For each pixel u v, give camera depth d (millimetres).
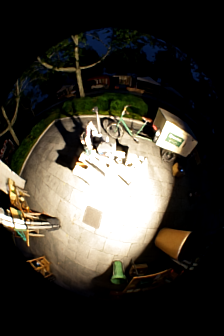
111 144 1057
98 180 1049
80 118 3458
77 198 1570
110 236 1167
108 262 784
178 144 1302
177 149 1423
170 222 1171
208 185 1339
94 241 1086
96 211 1446
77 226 1234
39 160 2155
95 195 1625
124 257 863
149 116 3302
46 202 1403
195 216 978
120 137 2358
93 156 1252
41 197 1445
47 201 1424
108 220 1354
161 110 1357
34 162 2114
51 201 1448
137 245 1015
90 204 1519
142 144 2381
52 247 713
